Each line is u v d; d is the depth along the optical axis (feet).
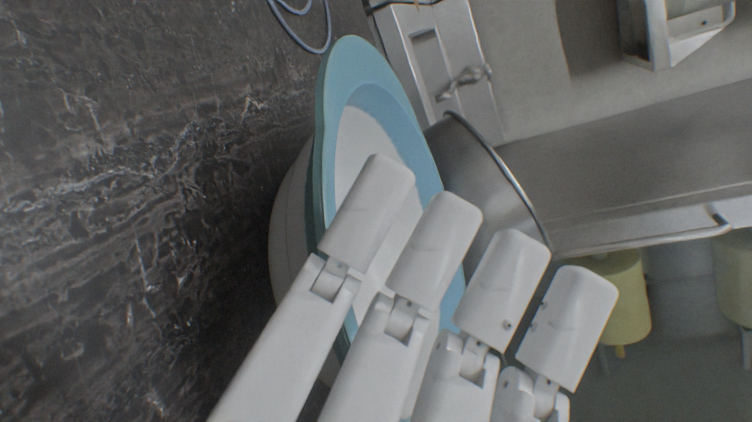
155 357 0.576
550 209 2.721
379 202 0.322
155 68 0.694
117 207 0.575
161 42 0.719
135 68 0.656
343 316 0.303
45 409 0.446
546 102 4.125
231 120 0.845
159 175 0.652
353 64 0.793
